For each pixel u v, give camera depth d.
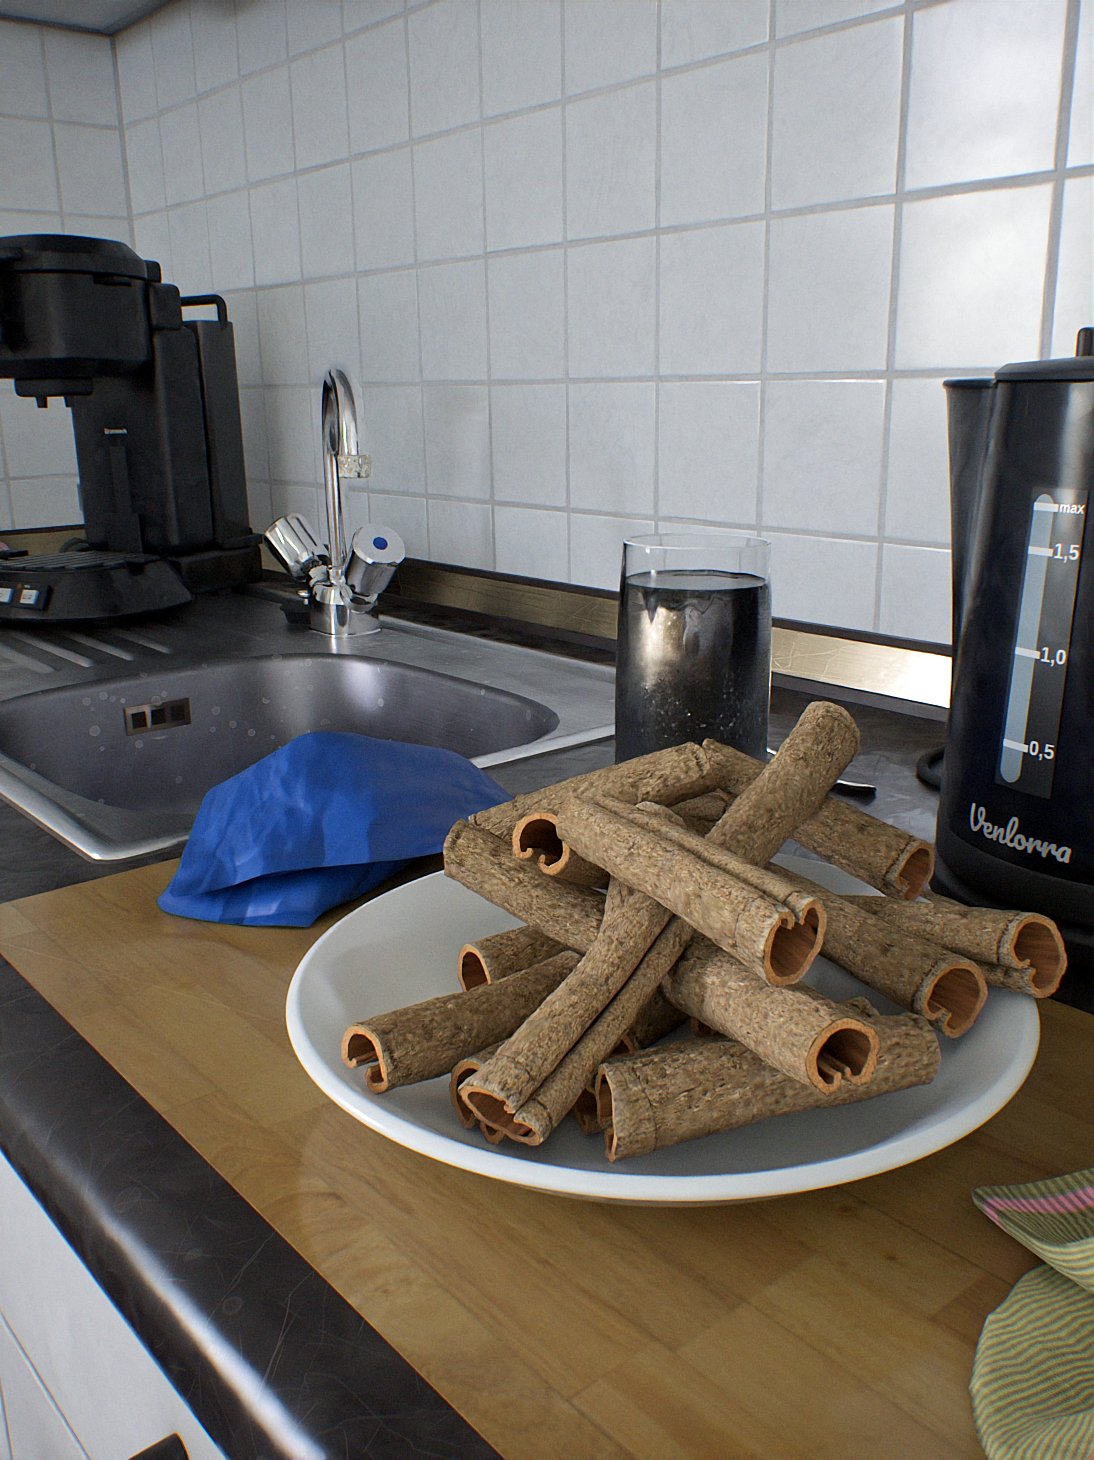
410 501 1.210
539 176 0.990
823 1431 0.253
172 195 1.467
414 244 1.131
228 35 1.307
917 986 0.351
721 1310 0.286
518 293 1.035
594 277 0.964
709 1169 0.320
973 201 0.720
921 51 0.728
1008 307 0.716
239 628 1.131
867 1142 0.323
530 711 0.849
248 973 0.455
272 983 0.447
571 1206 0.323
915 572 0.795
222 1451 0.283
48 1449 0.494
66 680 0.940
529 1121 0.301
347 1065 0.331
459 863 0.408
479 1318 0.285
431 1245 0.310
